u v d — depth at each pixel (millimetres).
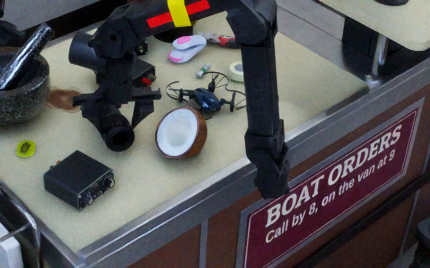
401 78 1856
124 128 1580
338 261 2142
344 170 1884
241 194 1613
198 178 1573
